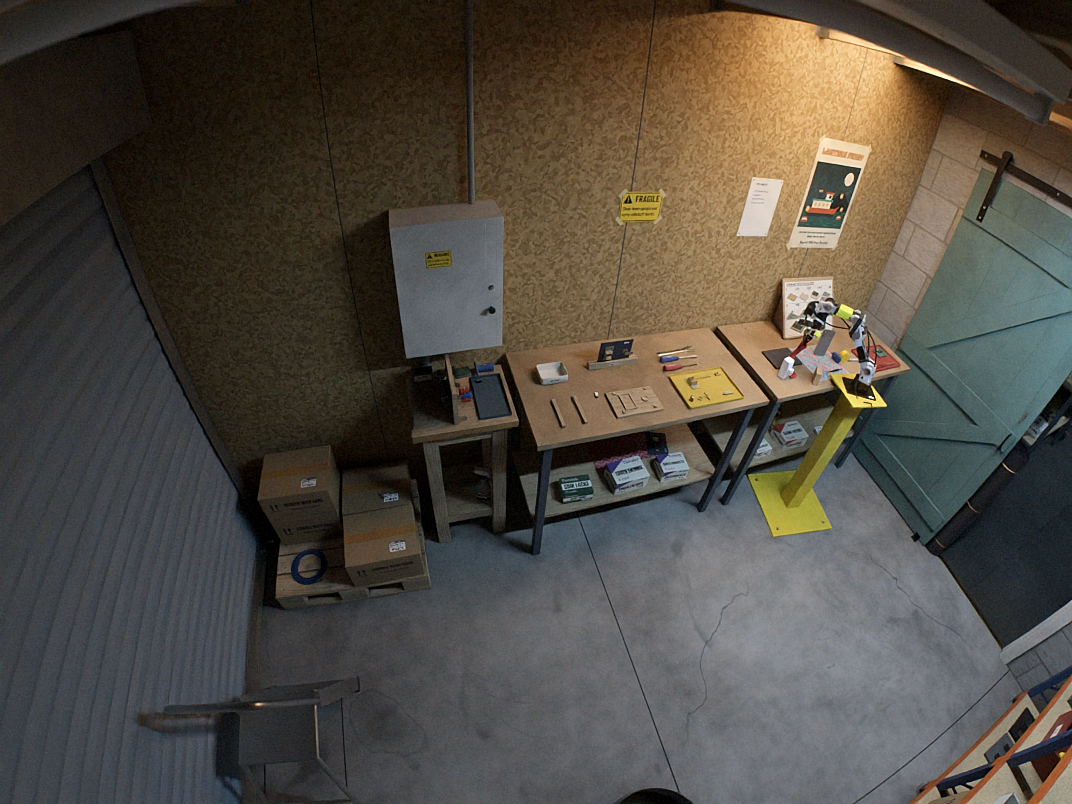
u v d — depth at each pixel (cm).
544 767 171.2
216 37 116.0
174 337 177.3
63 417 99.1
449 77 145.7
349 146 152.1
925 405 237.0
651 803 158.6
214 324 179.6
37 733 64.6
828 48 160.6
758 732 176.8
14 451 79.0
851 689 185.5
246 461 231.9
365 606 222.9
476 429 195.9
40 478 87.7
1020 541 235.7
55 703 74.1
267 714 141.0
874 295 270.3
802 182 204.2
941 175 203.1
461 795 161.8
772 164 194.6
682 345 237.6
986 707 163.3
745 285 239.2
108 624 101.9
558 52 147.7
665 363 226.2
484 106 155.0
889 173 210.8
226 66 122.8
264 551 232.9
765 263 232.5
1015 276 168.9
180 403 172.9
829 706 181.1
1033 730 109.7
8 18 15.7
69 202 104.7
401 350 213.6
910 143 200.2
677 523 263.7
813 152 194.2
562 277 209.9
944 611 208.5
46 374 94.2
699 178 192.4
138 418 138.3
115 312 129.8
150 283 159.7
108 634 101.6
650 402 203.9
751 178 197.4
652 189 191.4
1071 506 252.1
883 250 248.0
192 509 170.2
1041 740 105.6
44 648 75.8
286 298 182.3
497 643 212.6
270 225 161.6
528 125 163.1
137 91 106.2
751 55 159.3
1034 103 35.6
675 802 158.1
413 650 208.0
